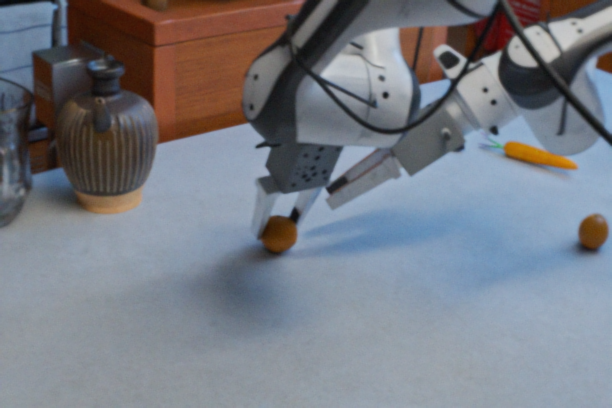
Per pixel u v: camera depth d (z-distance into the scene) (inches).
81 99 49.85
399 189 56.25
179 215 51.85
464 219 53.06
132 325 41.94
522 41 17.12
